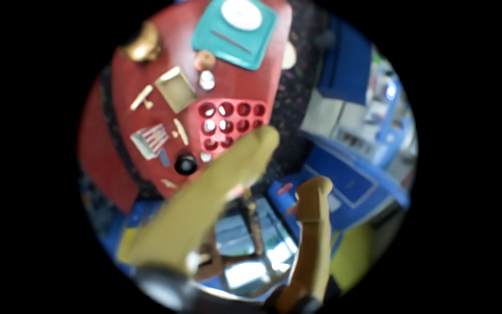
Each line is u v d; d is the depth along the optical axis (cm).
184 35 12.6
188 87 25.1
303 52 77.5
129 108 17.8
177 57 17.3
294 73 97.8
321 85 111.3
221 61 24.5
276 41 23.4
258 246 38.2
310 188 6.2
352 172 135.5
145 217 81.7
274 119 134.6
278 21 15.7
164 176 41.5
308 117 162.0
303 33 55.1
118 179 28.2
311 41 64.8
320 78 111.2
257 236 41.9
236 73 29.6
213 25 13.3
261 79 34.4
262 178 213.4
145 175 58.4
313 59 87.5
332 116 202.5
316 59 88.1
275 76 35.2
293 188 209.4
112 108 34.0
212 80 22.8
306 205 5.5
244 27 16.1
